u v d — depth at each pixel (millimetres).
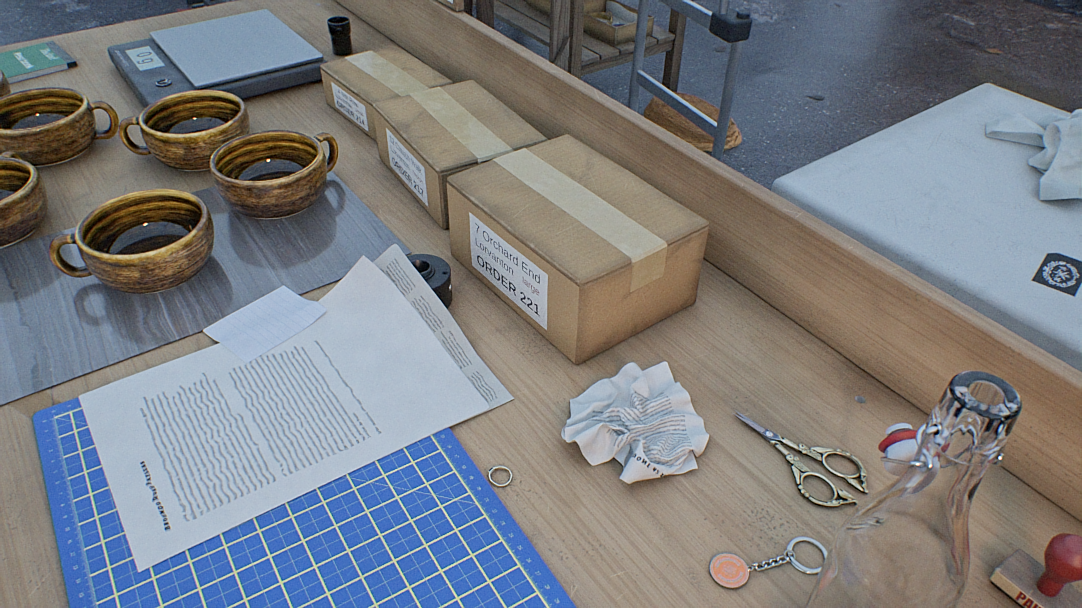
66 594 578
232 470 657
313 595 575
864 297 730
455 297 840
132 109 1156
